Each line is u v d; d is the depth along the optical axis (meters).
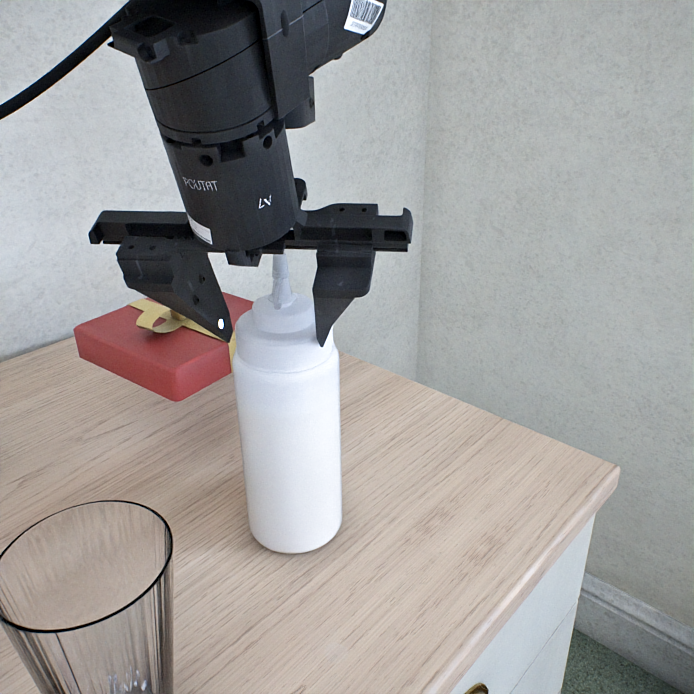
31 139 0.730
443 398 0.671
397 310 1.366
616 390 1.180
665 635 1.278
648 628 1.297
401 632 0.424
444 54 1.178
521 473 0.563
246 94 0.274
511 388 1.334
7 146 0.714
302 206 1.070
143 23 0.277
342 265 0.347
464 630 0.425
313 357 0.419
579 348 1.200
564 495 0.538
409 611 0.439
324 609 0.441
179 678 0.399
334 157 1.092
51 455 0.596
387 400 0.669
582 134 1.064
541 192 1.145
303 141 1.030
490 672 0.495
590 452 1.262
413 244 1.338
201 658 0.410
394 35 1.113
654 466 1.183
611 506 1.273
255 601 0.448
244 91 0.273
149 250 0.349
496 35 1.103
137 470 0.575
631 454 1.205
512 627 0.504
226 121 0.277
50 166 0.754
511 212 1.196
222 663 0.407
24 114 0.717
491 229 1.236
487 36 1.114
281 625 0.430
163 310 0.579
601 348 1.171
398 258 1.313
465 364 1.392
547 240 1.168
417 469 0.570
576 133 1.070
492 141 1.173
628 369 1.151
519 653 0.540
